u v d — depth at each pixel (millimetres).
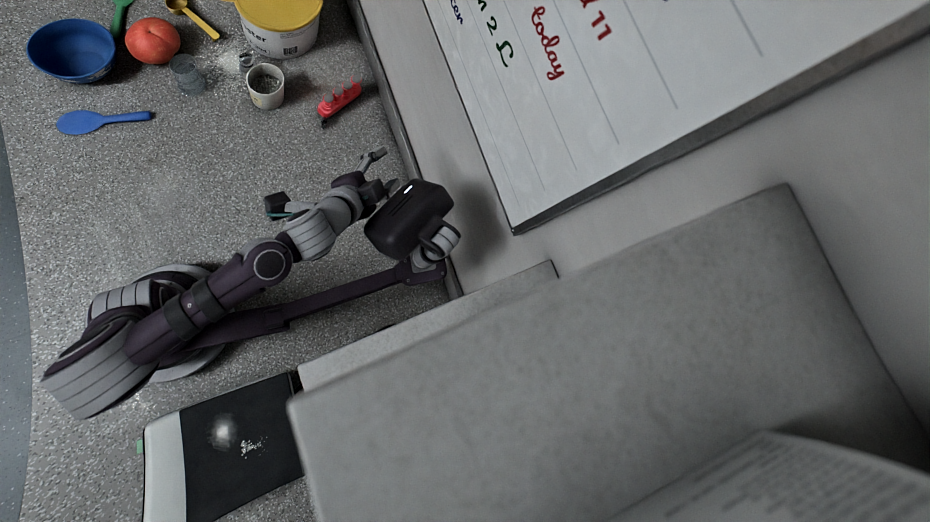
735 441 244
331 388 200
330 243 539
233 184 954
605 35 409
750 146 331
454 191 863
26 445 1427
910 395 282
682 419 240
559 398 226
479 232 805
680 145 368
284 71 1059
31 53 868
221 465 739
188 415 746
